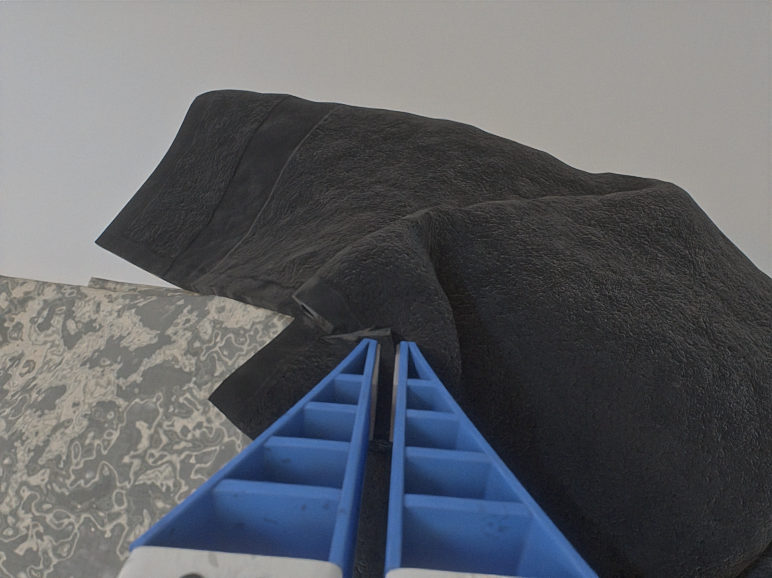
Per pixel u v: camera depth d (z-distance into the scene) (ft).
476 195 0.776
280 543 0.309
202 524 0.291
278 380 0.536
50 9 1.091
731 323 0.611
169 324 0.695
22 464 0.633
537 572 0.289
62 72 1.020
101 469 0.621
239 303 0.679
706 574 0.523
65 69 1.022
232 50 1.027
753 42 0.989
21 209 0.897
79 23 1.072
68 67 1.024
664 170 0.883
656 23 1.017
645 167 0.887
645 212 0.702
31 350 0.765
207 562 0.245
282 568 0.245
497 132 0.927
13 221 0.888
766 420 0.548
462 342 0.593
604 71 0.973
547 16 1.034
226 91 0.909
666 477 0.534
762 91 0.942
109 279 0.839
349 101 0.966
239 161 0.867
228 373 0.642
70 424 0.643
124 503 0.614
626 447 0.546
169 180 0.893
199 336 0.672
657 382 0.552
